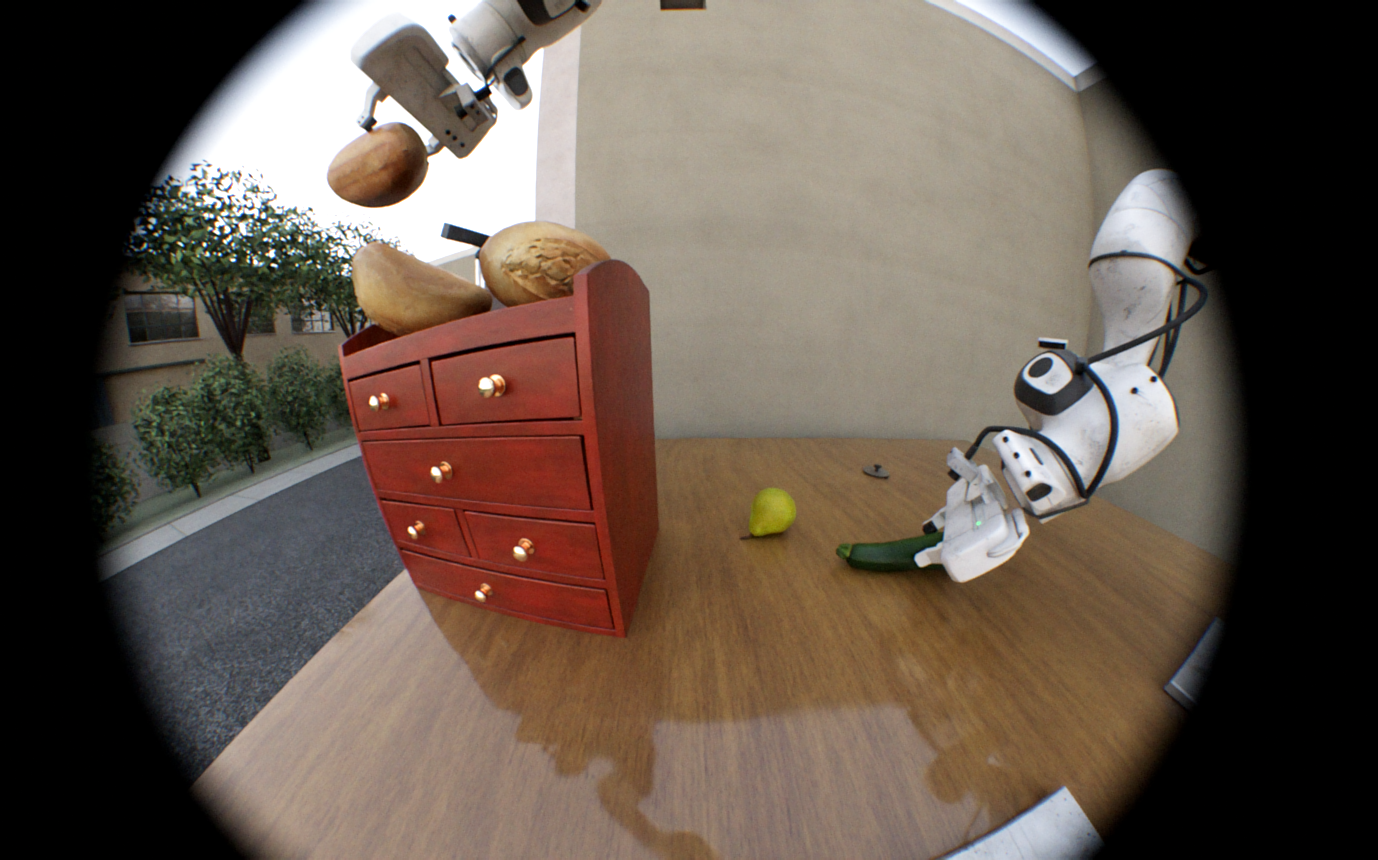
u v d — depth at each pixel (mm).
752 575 352
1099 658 111
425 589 301
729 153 705
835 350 927
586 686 214
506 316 176
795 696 196
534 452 209
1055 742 81
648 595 327
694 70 578
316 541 1449
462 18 98
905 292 830
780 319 904
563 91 609
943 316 843
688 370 976
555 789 130
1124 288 109
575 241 220
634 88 612
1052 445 158
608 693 209
